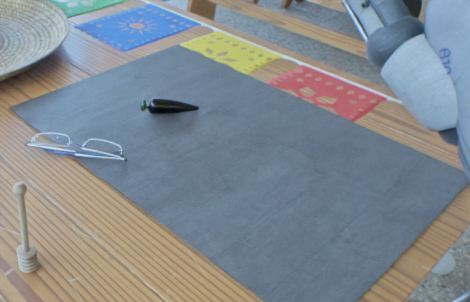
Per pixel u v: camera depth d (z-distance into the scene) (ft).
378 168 1.921
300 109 2.262
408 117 2.242
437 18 0.469
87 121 2.149
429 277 4.650
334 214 1.709
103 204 1.743
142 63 2.604
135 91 2.366
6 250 1.564
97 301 1.417
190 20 3.113
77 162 1.933
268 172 1.889
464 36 0.450
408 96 0.511
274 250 1.572
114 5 3.300
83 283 1.467
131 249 1.577
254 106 2.275
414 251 1.593
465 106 0.465
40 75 2.498
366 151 2.010
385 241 1.612
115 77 2.475
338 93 2.404
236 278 1.480
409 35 0.506
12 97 2.320
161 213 1.698
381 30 0.523
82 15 3.150
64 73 2.520
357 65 8.180
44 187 1.810
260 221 1.675
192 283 1.474
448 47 0.464
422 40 0.492
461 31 0.451
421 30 0.506
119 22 3.066
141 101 2.166
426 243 1.622
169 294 1.441
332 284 1.468
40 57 2.610
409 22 0.508
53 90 2.379
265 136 2.082
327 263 1.533
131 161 1.928
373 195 1.793
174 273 1.503
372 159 1.967
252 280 1.475
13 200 1.751
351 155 1.986
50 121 2.144
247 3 7.736
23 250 1.449
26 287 1.451
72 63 2.611
